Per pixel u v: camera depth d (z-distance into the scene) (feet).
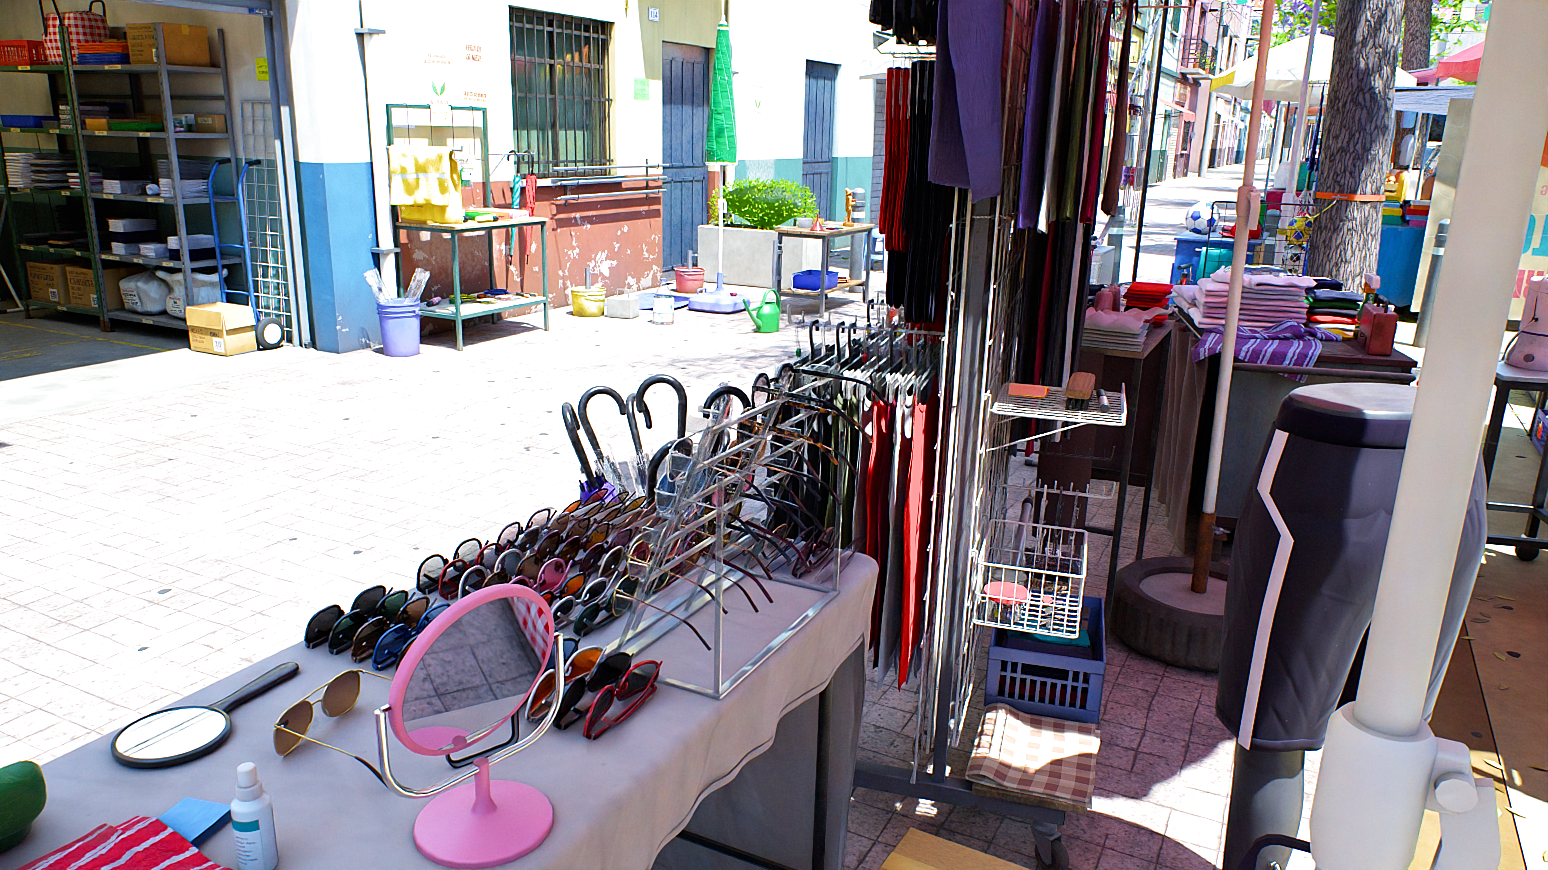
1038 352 7.111
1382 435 5.035
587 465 7.238
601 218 29.304
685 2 31.352
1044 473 10.088
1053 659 7.775
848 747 5.923
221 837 3.312
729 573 5.382
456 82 23.814
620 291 30.615
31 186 23.978
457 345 22.600
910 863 5.563
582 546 5.452
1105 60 5.604
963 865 5.560
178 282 22.571
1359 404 5.182
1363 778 1.549
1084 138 7.650
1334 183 18.168
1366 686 1.559
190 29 21.442
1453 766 1.530
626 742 3.885
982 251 6.189
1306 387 5.513
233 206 23.041
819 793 5.758
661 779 3.800
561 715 4.009
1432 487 1.445
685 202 33.472
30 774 3.133
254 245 23.010
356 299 22.239
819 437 6.874
